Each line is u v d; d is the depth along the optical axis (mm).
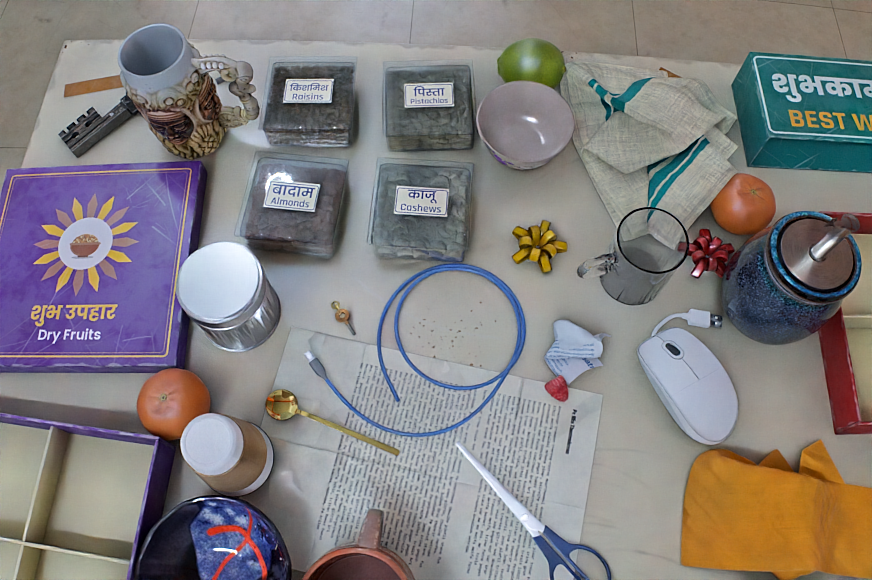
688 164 712
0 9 1951
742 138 763
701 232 716
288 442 644
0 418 620
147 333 659
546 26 1892
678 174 710
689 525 611
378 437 645
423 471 634
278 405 655
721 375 629
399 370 669
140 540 575
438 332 683
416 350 677
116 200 712
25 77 1851
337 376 667
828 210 732
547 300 695
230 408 657
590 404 655
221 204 737
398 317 689
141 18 1920
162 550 585
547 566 602
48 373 669
